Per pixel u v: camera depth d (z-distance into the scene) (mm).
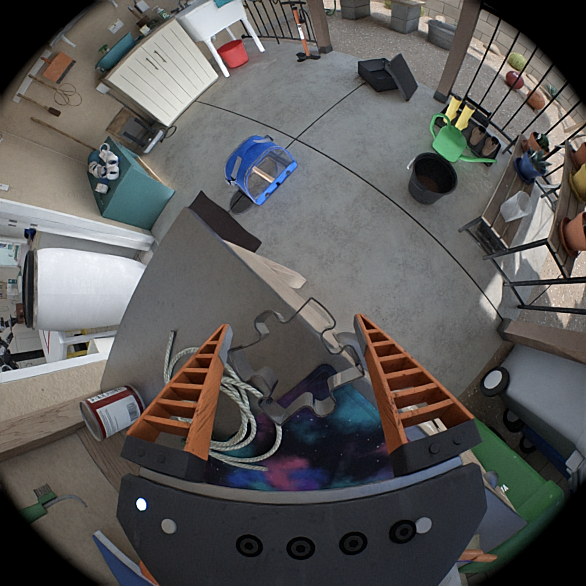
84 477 177
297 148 1123
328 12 1003
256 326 123
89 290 800
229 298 243
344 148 1050
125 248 1339
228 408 245
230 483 246
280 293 289
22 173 406
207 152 1297
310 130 1101
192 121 1365
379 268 1014
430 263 942
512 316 785
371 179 1016
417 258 961
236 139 1235
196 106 1369
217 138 1279
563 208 301
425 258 949
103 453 248
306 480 215
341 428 206
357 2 667
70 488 129
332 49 1020
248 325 237
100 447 253
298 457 218
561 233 308
